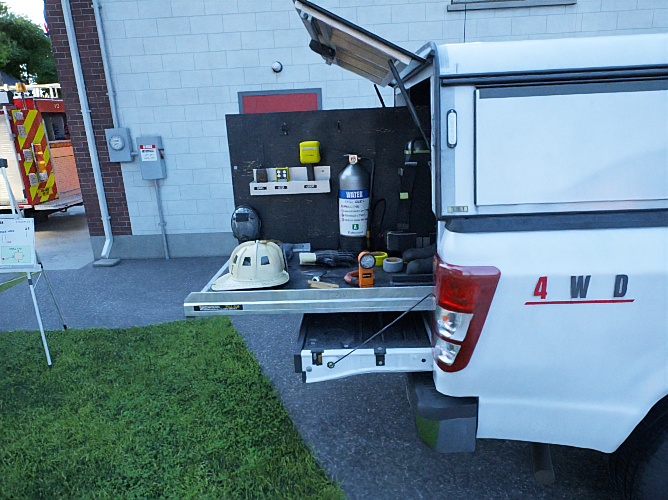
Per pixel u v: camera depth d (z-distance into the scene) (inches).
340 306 76.55
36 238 311.31
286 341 150.98
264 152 101.82
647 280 57.51
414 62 68.53
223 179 238.46
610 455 74.68
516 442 100.51
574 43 59.99
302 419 111.45
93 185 242.13
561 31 212.72
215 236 247.33
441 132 60.38
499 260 58.61
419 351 70.48
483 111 59.40
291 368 134.48
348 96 224.50
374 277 84.82
